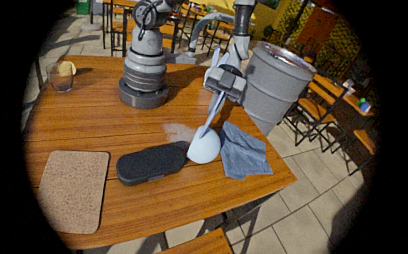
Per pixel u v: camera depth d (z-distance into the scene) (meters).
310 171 1.647
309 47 5.572
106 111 0.483
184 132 0.515
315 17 5.133
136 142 0.435
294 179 0.505
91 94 0.516
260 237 1.013
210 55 3.422
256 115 1.556
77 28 2.684
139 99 0.507
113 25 1.907
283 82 1.296
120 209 0.306
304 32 5.655
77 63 0.624
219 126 0.591
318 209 1.305
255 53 1.378
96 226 0.267
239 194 0.411
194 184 0.396
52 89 0.477
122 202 0.317
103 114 0.470
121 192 0.331
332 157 1.980
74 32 2.516
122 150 0.405
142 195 0.340
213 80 0.388
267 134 1.807
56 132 0.377
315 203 1.347
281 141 1.885
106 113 0.477
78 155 0.352
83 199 0.291
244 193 0.418
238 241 0.961
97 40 2.479
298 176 1.540
